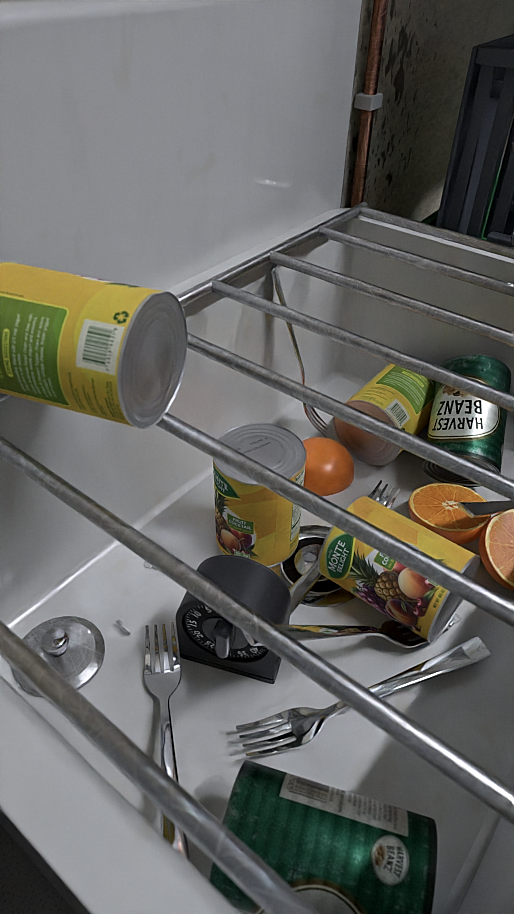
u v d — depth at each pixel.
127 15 0.389
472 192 0.789
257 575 0.432
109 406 0.323
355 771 0.416
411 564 0.291
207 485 0.620
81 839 0.214
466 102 0.660
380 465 0.636
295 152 0.579
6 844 0.584
